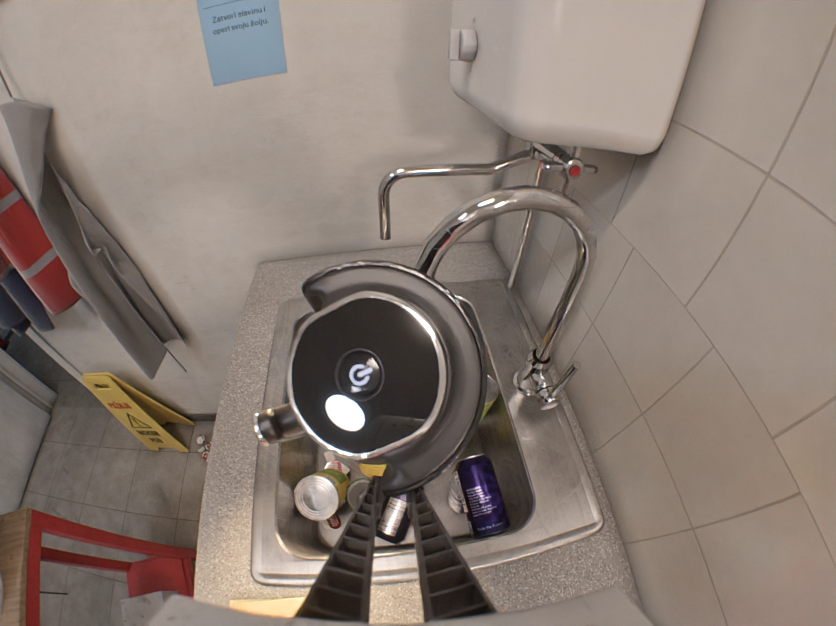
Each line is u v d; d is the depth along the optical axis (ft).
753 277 0.577
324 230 2.410
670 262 0.884
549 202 0.841
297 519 1.433
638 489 1.047
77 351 2.914
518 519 1.352
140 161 1.669
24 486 2.999
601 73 0.618
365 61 1.561
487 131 1.987
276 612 0.917
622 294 1.161
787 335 0.484
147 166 1.711
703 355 0.769
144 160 1.674
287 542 1.204
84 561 1.857
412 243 2.627
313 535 1.556
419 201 2.345
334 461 1.865
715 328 0.720
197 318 2.870
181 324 2.893
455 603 0.252
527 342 1.926
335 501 1.467
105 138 1.465
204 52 1.309
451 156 2.104
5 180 1.269
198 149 1.739
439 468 0.463
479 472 1.353
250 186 2.027
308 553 1.247
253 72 1.476
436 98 1.787
